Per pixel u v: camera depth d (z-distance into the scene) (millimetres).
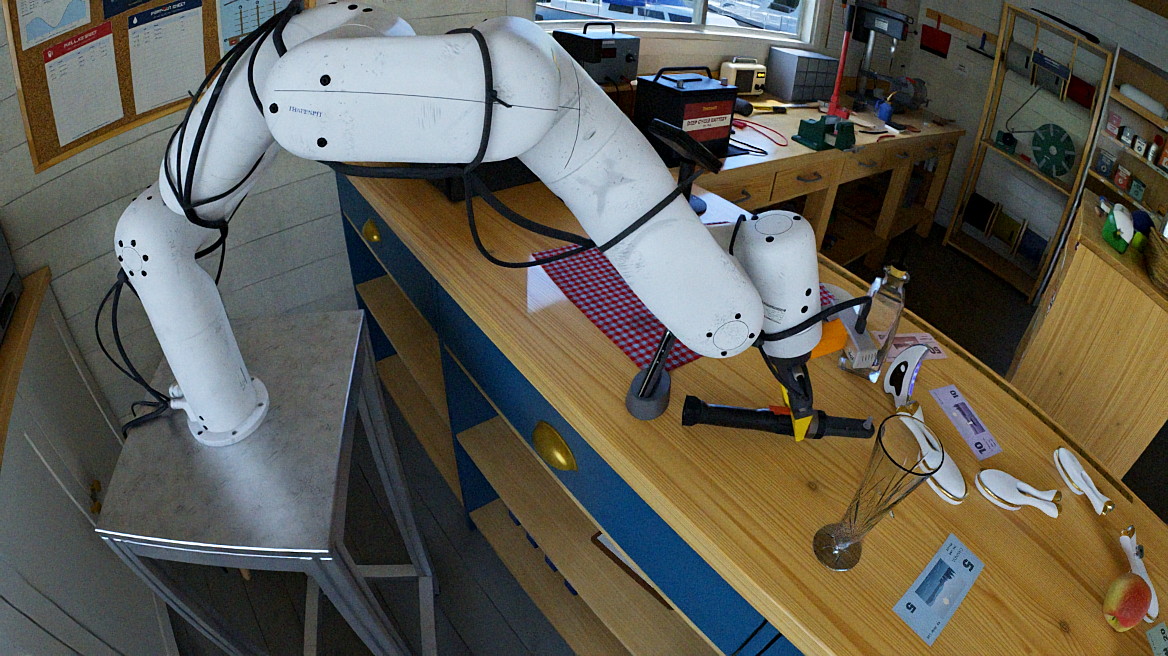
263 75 336
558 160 384
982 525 522
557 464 761
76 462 864
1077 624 371
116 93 882
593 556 1024
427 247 951
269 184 1352
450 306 964
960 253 3294
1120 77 1826
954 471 566
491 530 1423
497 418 1301
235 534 472
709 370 739
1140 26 1521
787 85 2280
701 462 613
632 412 664
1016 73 2587
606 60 1549
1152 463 1632
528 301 839
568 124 367
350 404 668
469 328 921
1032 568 456
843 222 2850
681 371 734
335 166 336
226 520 482
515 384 838
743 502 569
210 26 973
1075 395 1210
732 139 1663
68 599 567
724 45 2110
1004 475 555
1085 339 1144
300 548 475
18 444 594
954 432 654
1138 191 1959
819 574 492
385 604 1300
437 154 317
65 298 1029
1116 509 499
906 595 460
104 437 1137
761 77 2207
